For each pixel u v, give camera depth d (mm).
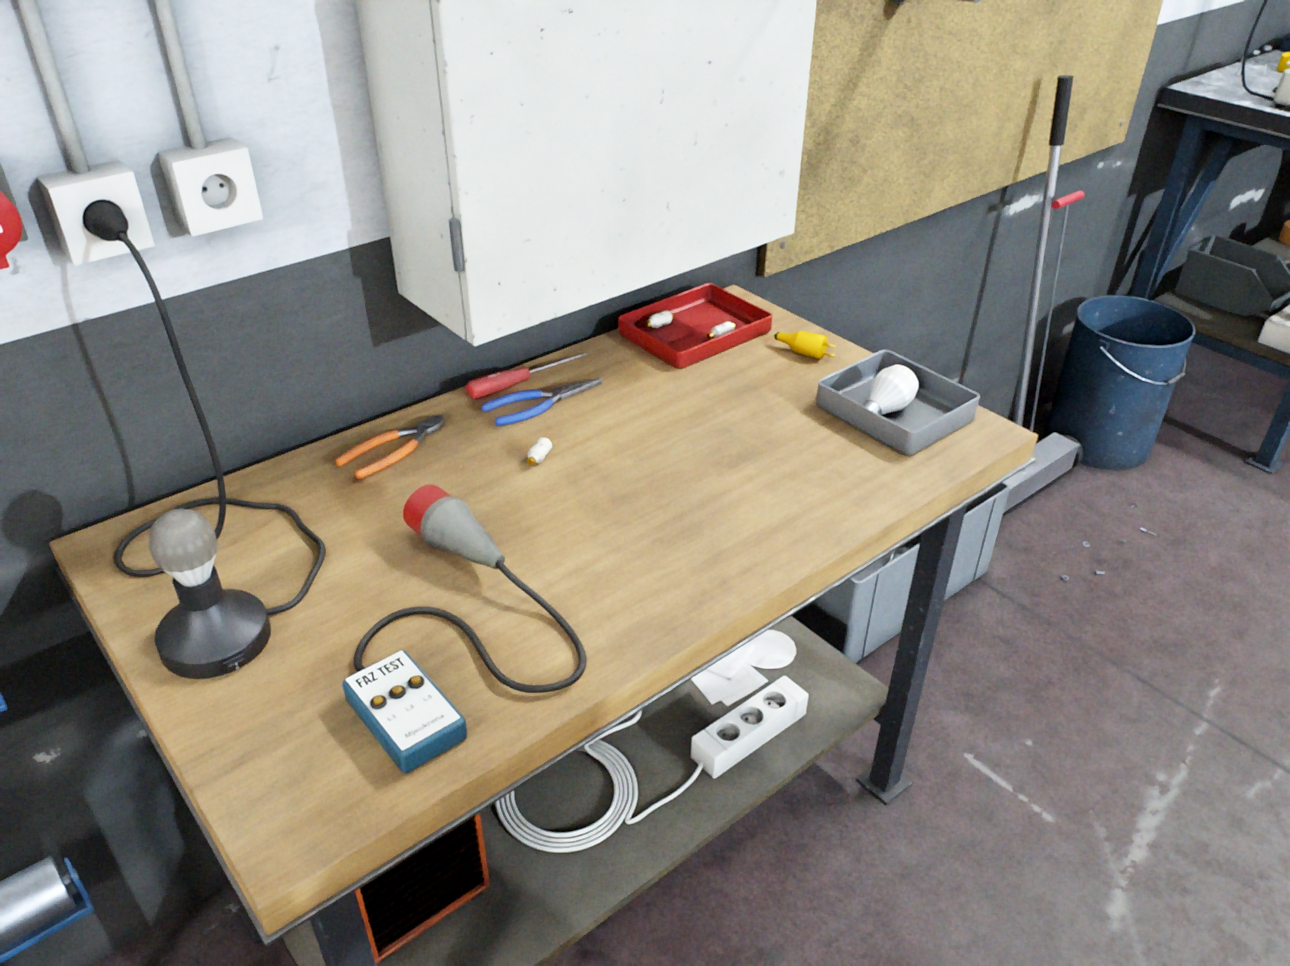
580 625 1092
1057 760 1898
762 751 1659
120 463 1229
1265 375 3045
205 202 1124
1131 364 2471
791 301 1925
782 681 1716
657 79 1240
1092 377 2542
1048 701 2014
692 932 1621
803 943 1608
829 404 1424
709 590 1138
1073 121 2240
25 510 1182
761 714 1669
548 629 1087
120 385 1185
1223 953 1601
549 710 998
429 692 974
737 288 1753
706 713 1722
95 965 1569
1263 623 2196
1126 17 2182
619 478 1307
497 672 1021
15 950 875
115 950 1588
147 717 992
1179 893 1683
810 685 1775
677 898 1668
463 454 1346
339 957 1011
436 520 1150
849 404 1393
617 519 1239
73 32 996
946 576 1549
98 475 1218
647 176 1301
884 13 1693
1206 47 2522
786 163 1457
